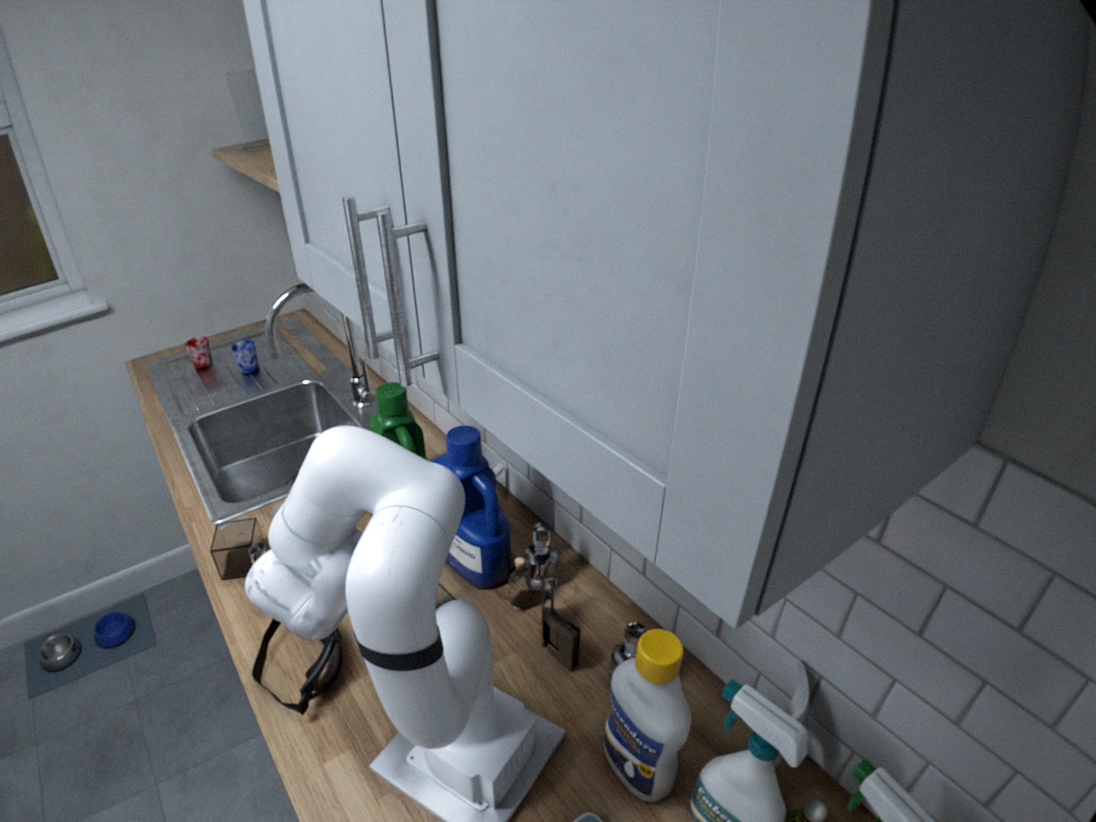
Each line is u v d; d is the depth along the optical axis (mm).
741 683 904
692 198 321
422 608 543
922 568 600
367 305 648
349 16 550
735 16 256
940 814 652
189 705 1996
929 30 230
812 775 806
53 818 1687
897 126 246
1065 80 330
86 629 2278
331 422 1829
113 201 1820
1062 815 506
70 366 1957
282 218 2103
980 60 262
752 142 272
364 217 606
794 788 795
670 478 399
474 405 603
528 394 513
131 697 2030
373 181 626
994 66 271
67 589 2276
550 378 491
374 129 585
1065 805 502
